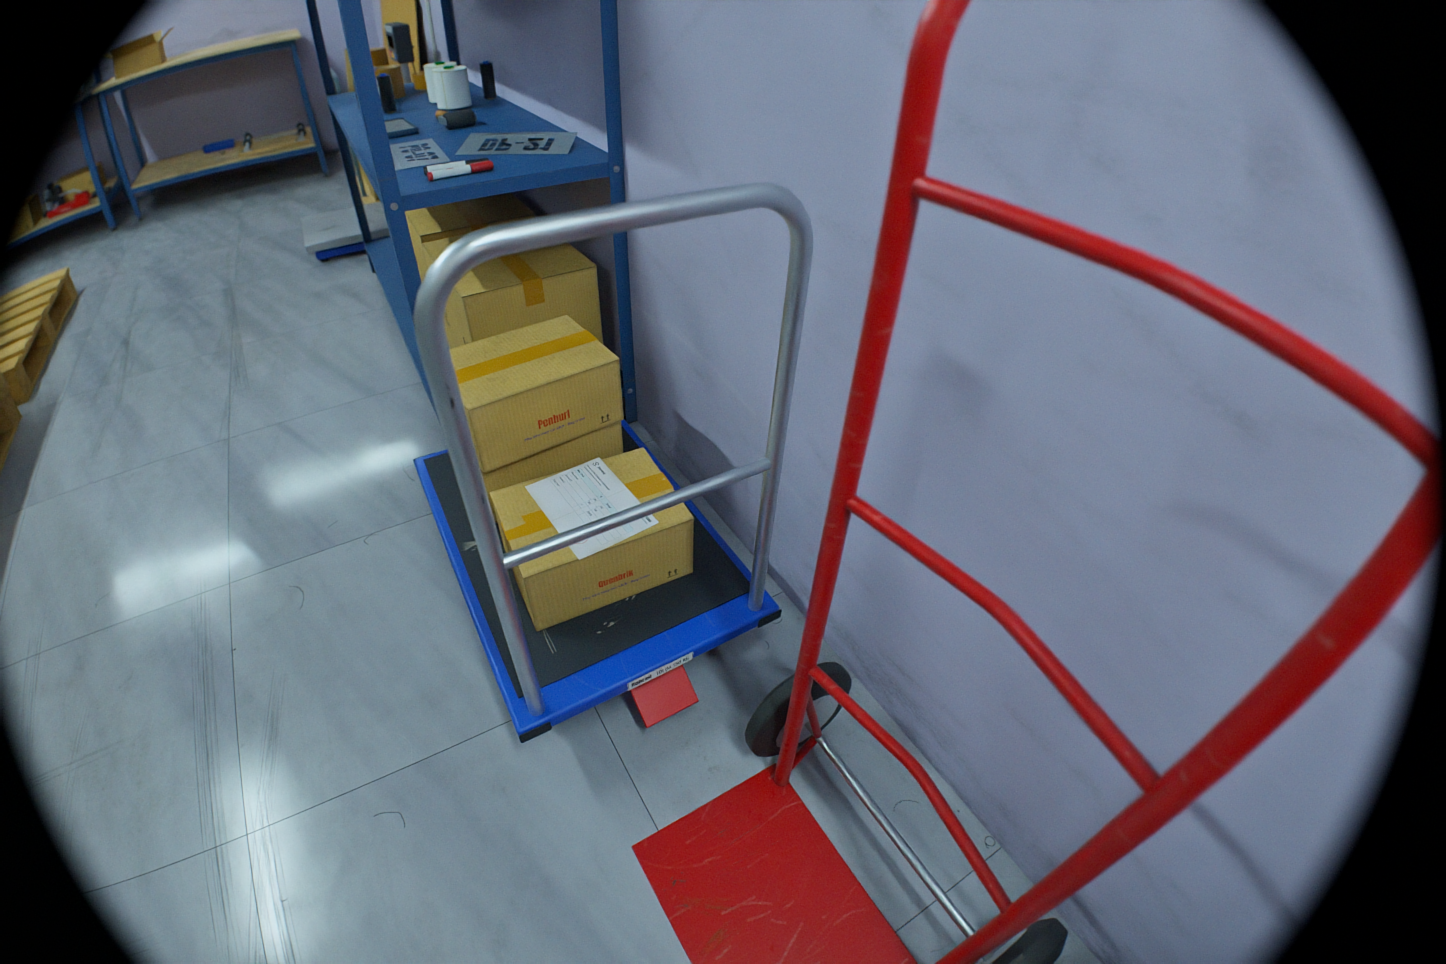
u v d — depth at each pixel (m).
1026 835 0.896
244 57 3.487
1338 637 0.262
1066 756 0.784
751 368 1.162
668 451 1.657
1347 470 0.426
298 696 1.122
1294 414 0.452
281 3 3.419
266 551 1.385
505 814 0.986
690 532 1.097
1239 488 0.509
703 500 1.546
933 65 0.367
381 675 1.165
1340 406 0.419
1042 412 0.668
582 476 1.149
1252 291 0.453
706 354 1.298
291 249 2.749
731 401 1.269
